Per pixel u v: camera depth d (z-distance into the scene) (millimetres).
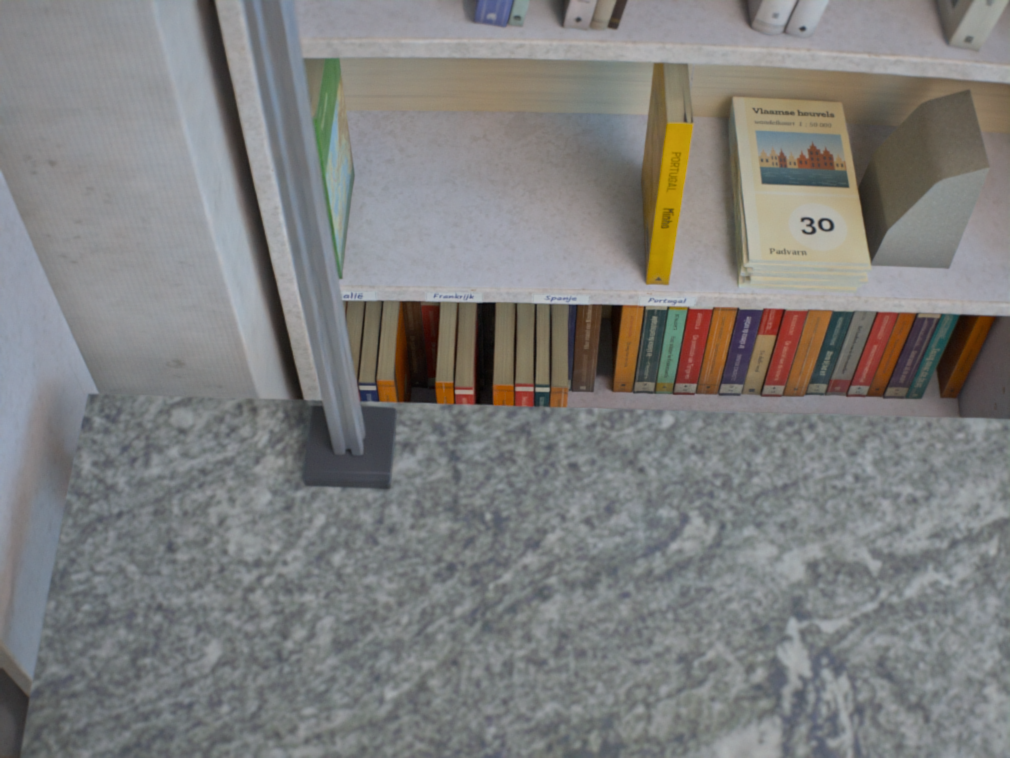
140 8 828
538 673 875
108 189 980
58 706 859
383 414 963
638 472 952
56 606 897
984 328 1400
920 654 878
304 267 766
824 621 892
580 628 891
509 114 1293
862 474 950
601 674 874
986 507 935
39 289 1014
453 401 1350
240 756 844
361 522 932
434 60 1239
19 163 955
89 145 939
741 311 1385
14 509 968
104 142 936
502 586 908
